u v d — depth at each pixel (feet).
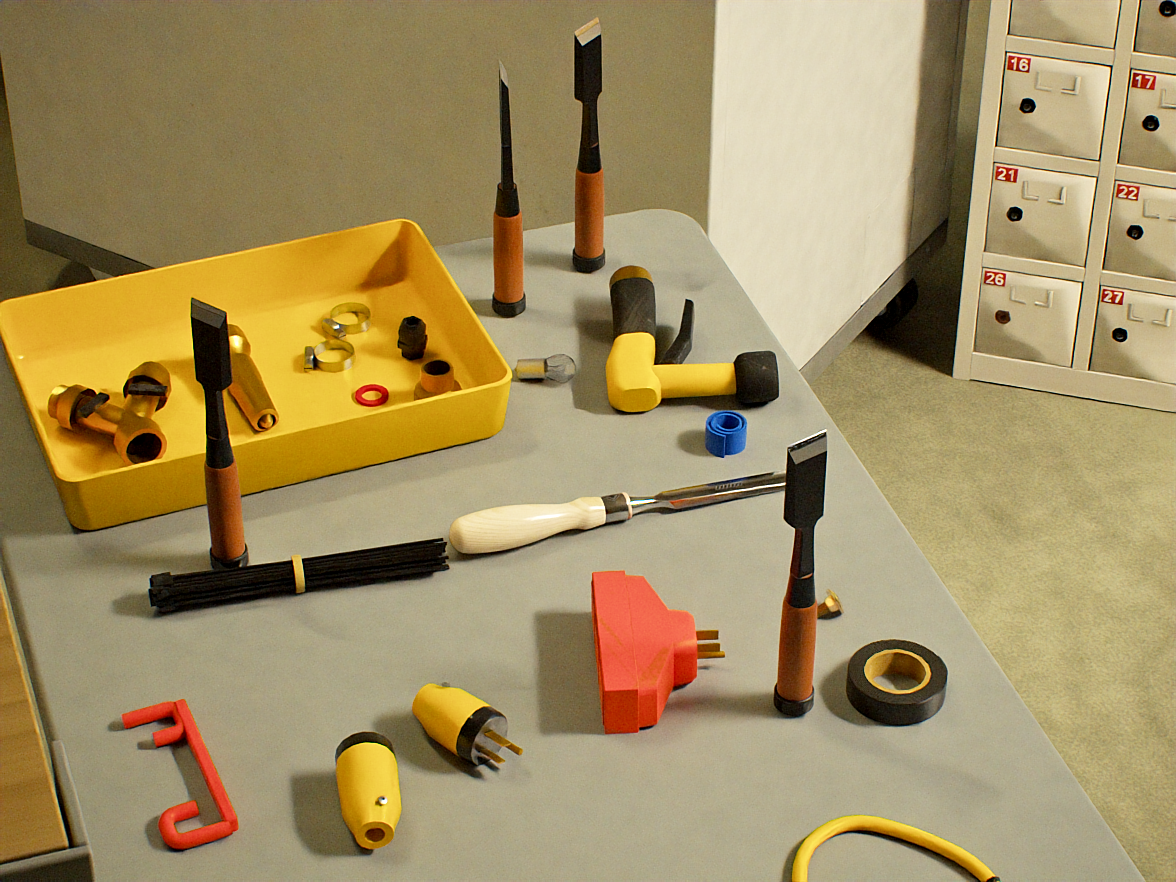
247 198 10.387
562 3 9.058
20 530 6.428
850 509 6.509
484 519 6.311
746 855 5.608
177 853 5.603
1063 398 10.981
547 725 5.911
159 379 6.720
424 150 9.753
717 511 6.500
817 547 6.395
